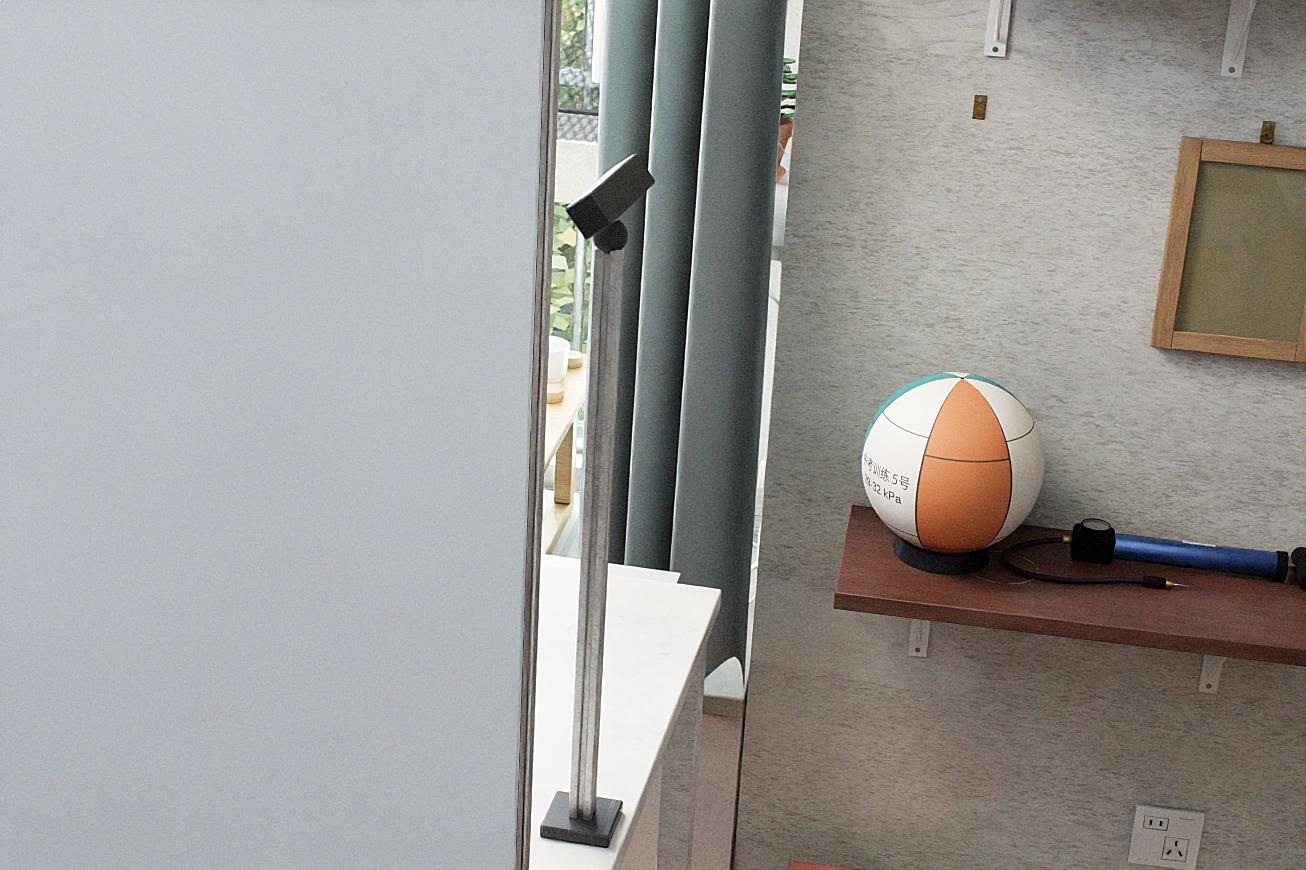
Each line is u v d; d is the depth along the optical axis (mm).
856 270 2495
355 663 1321
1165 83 2357
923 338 2512
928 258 2475
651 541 2538
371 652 1316
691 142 2399
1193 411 2491
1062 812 2716
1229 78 2344
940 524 2365
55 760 1394
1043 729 2677
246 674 1340
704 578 2556
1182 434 2504
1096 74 2366
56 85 1218
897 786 2741
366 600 1303
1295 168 2349
